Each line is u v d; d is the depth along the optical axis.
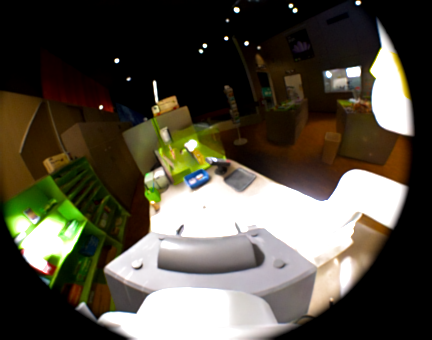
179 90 8.123
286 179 1.184
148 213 1.381
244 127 4.327
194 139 1.316
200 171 0.715
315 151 1.265
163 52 3.244
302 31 1.481
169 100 1.167
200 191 0.561
